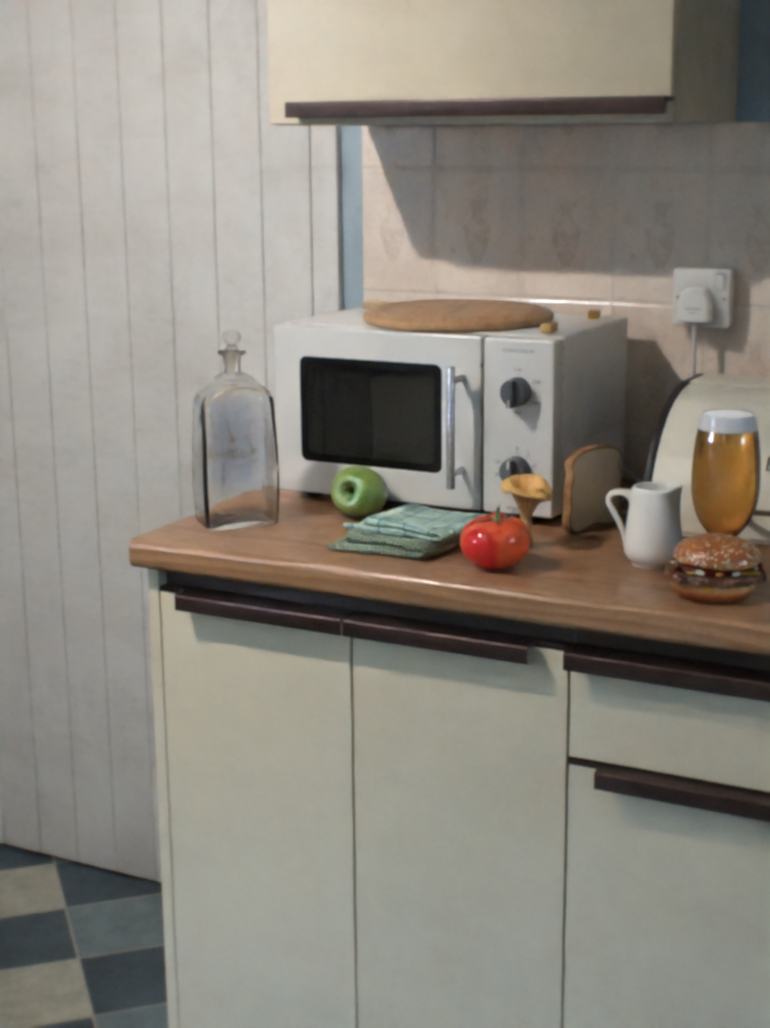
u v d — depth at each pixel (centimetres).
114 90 274.6
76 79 277.7
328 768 207.7
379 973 211.1
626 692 185.6
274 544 208.4
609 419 231.4
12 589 310.7
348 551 204.1
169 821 222.4
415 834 203.6
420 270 254.1
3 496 306.5
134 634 298.9
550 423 212.1
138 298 281.8
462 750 197.6
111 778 309.6
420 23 212.8
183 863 222.8
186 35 265.6
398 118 217.3
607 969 194.9
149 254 278.7
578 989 197.4
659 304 237.2
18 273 293.0
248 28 260.0
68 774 314.5
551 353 209.9
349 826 208.1
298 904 214.9
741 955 186.1
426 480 222.6
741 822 182.5
